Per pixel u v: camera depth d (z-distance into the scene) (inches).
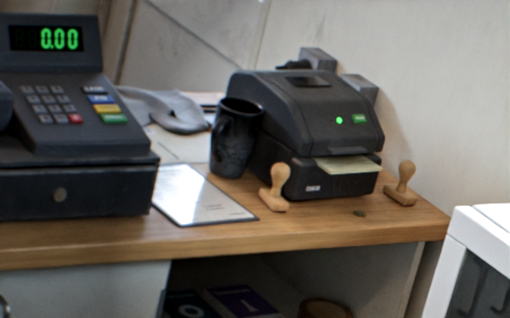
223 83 140.89
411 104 110.91
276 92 100.98
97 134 89.06
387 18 112.29
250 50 136.39
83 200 88.25
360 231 100.91
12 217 85.55
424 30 109.33
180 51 146.14
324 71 107.13
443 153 108.69
